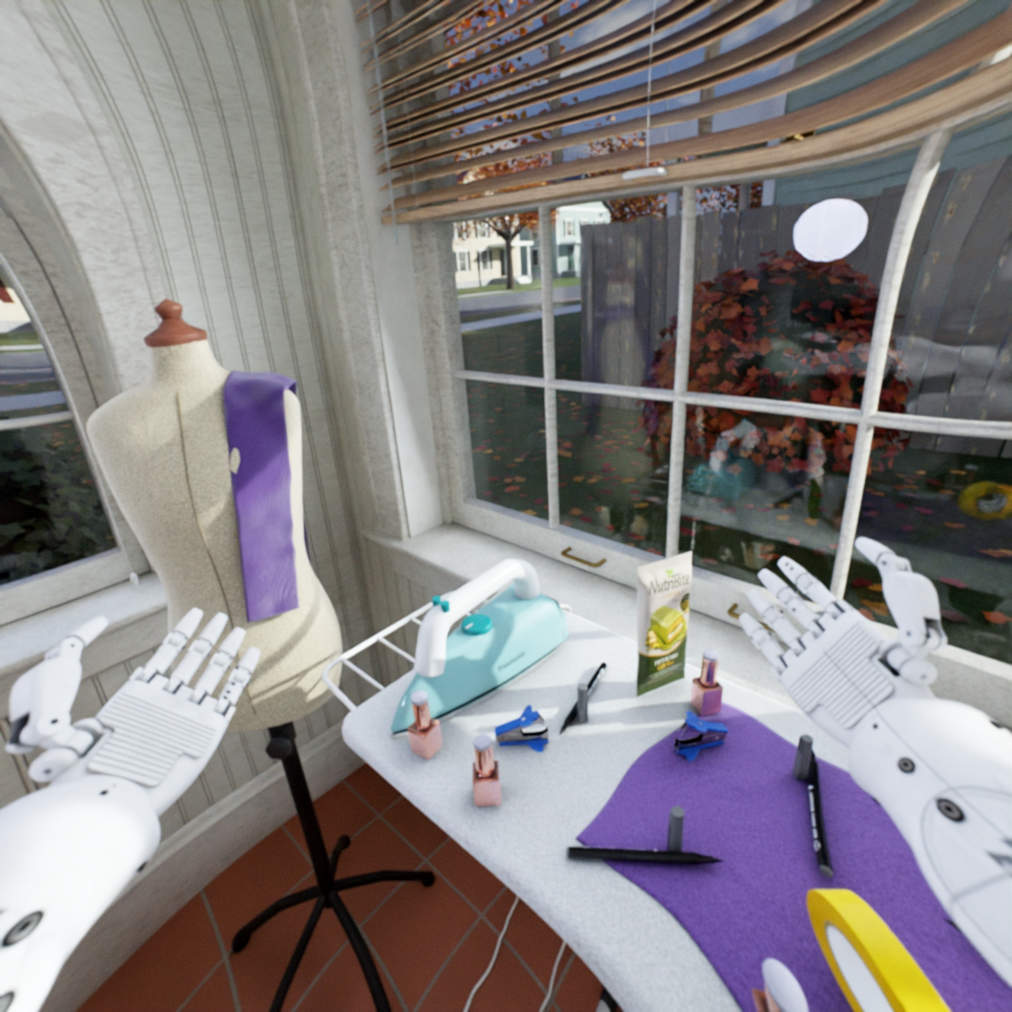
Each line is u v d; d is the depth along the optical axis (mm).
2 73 910
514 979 1181
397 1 1032
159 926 1353
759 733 643
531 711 651
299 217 1243
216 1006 1226
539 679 757
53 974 264
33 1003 258
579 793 590
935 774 284
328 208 1134
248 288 1196
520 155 844
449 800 592
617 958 450
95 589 1207
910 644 348
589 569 1147
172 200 1057
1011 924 256
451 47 896
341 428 1406
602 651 802
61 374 1003
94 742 362
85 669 1104
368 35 1022
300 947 1151
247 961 1266
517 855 530
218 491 769
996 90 524
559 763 628
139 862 322
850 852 518
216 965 1275
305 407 1351
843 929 418
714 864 508
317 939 1274
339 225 1130
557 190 816
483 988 1174
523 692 736
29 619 1127
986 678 732
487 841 545
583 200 916
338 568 1516
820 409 771
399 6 1036
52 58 934
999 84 521
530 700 722
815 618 437
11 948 261
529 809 576
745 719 664
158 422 757
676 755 624
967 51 542
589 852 518
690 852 509
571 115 766
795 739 633
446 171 960
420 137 969
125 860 304
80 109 951
